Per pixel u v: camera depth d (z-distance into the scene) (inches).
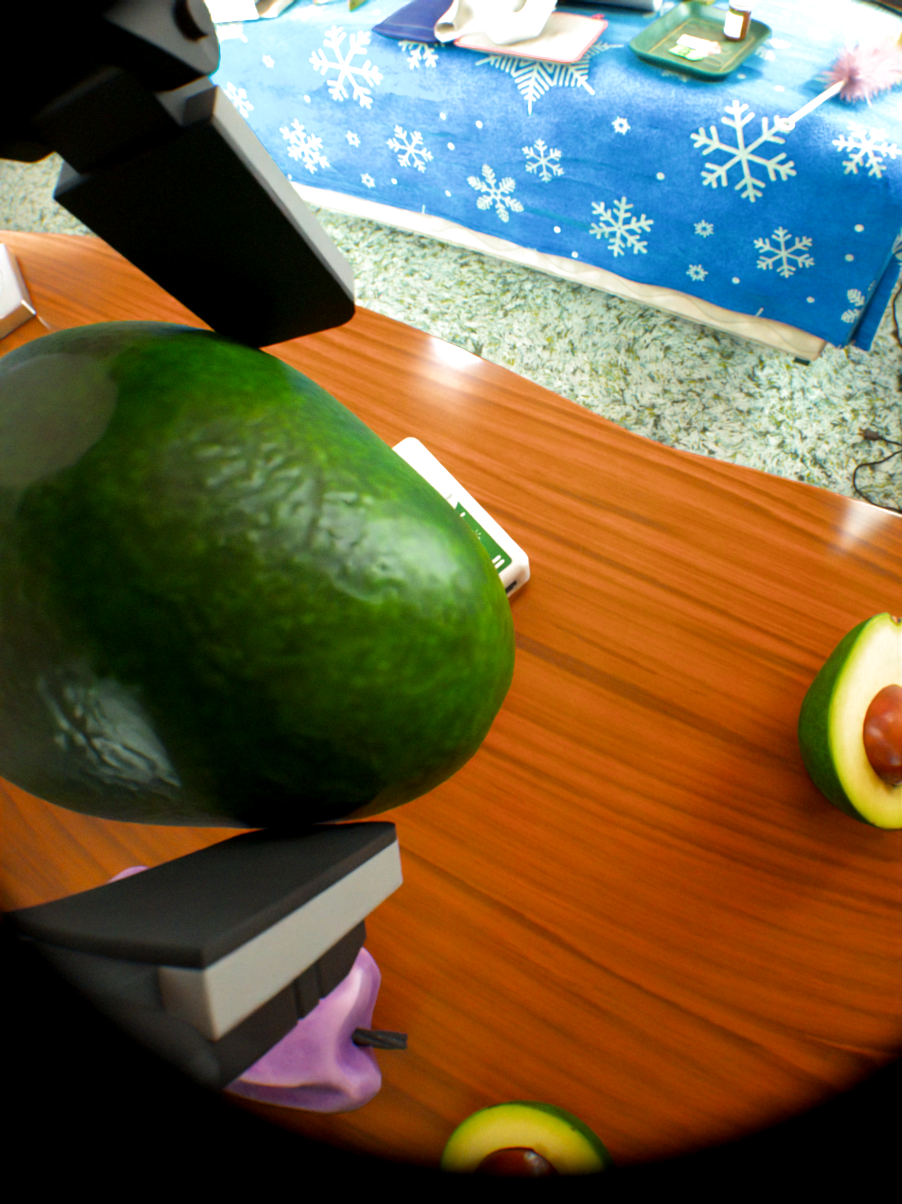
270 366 3.02
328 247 3.07
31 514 1.99
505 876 9.83
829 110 29.41
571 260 45.68
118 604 2.05
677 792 10.27
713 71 30.96
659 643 11.39
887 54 28.61
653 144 33.24
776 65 31.48
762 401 51.68
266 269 2.92
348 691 2.39
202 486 2.27
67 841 10.18
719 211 35.07
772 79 30.81
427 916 9.60
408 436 13.63
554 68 32.53
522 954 9.29
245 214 2.55
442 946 9.39
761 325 42.51
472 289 58.34
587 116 33.49
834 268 34.66
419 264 60.20
